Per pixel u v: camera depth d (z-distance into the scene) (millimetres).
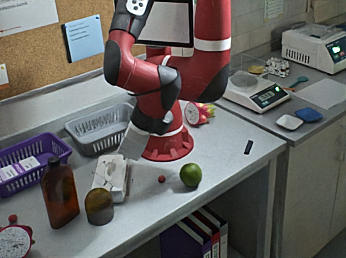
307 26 2253
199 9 1210
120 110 1716
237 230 2038
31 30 1428
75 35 1538
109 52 1069
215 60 1242
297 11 2395
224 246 1817
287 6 2319
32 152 1514
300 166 1715
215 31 1212
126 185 1355
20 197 1345
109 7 1595
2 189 1313
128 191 1357
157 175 1423
